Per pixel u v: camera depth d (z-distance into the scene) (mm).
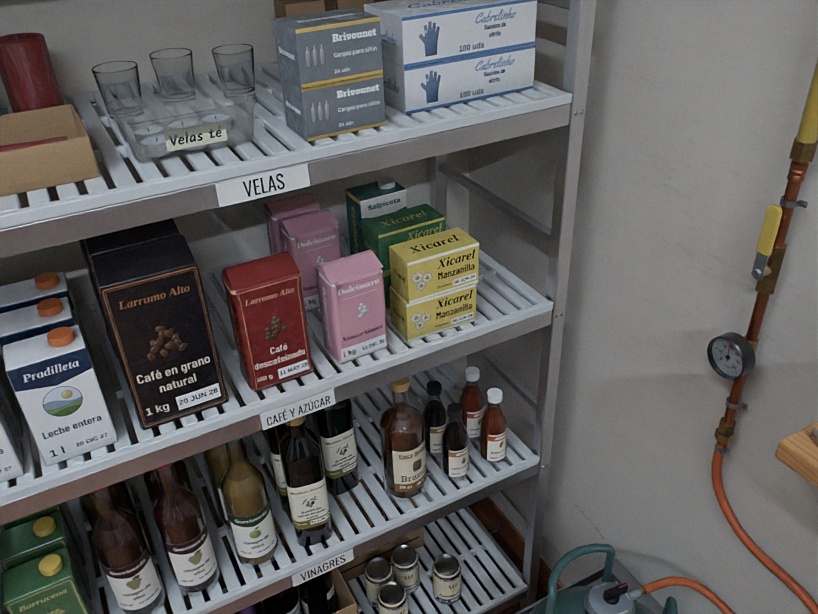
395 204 1306
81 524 1375
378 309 1125
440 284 1158
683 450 1243
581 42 1037
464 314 1215
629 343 1289
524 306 1267
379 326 1143
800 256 933
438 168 1529
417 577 1679
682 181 1072
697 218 1067
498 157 1491
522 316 1253
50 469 970
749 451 1109
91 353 1143
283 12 1119
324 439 1331
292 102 939
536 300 1282
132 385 985
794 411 1012
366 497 1408
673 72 1029
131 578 1140
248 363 1059
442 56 996
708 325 1109
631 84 1107
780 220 901
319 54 884
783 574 1087
